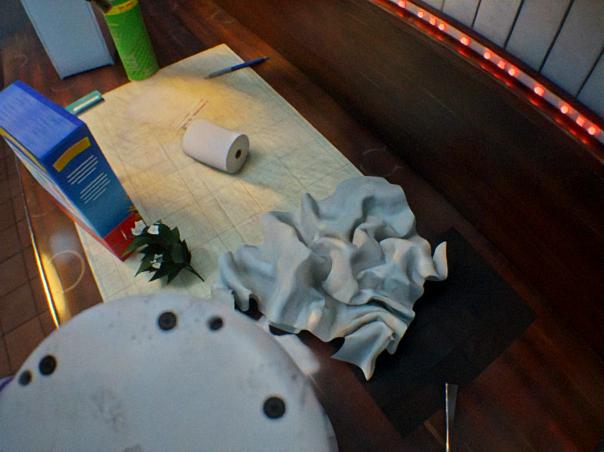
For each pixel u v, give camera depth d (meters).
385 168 0.584
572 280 0.408
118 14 0.593
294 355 0.432
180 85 0.704
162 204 0.549
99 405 0.143
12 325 1.487
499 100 0.384
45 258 0.500
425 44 0.417
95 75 0.740
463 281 0.479
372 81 0.556
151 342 0.159
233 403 0.145
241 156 0.571
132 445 0.135
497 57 0.364
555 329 0.439
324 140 0.616
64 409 0.141
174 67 0.739
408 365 0.423
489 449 0.367
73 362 0.152
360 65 0.560
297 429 0.140
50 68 0.768
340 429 0.386
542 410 0.386
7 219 1.806
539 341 0.432
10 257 1.680
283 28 0.690
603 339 0.398
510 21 0.342
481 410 0.391
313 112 0.655
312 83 0.701
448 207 0.544
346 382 0.414
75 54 0.707
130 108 0.670
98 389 0.146
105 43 0.714
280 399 0.146
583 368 0.409
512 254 0.481
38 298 1.564
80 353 0.155
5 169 2.007
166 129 0.636
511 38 0.352
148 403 0.144
